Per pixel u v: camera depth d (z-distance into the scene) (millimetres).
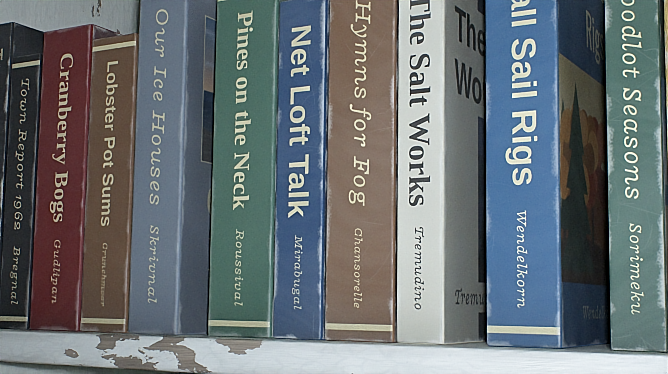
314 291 557
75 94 667
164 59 631
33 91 688
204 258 631
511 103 510
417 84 538
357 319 541
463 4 562
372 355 505
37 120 684
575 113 524
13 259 680
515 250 500
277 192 577
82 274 650
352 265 546
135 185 632
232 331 582
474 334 554
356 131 554
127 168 637
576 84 528
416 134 535
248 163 589
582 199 528
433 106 532
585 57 546
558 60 501
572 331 501
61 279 655
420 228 528
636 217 472
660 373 434
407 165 536
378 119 548
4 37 708
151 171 626
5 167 696
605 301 560
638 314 467
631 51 481
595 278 544
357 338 540
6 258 684
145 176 628
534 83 505
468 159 558
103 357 596
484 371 474
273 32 590
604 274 561
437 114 530
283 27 587
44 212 670
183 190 616
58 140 670
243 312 579
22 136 688
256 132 589
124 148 640
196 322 621
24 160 685
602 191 565
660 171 469
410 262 529
